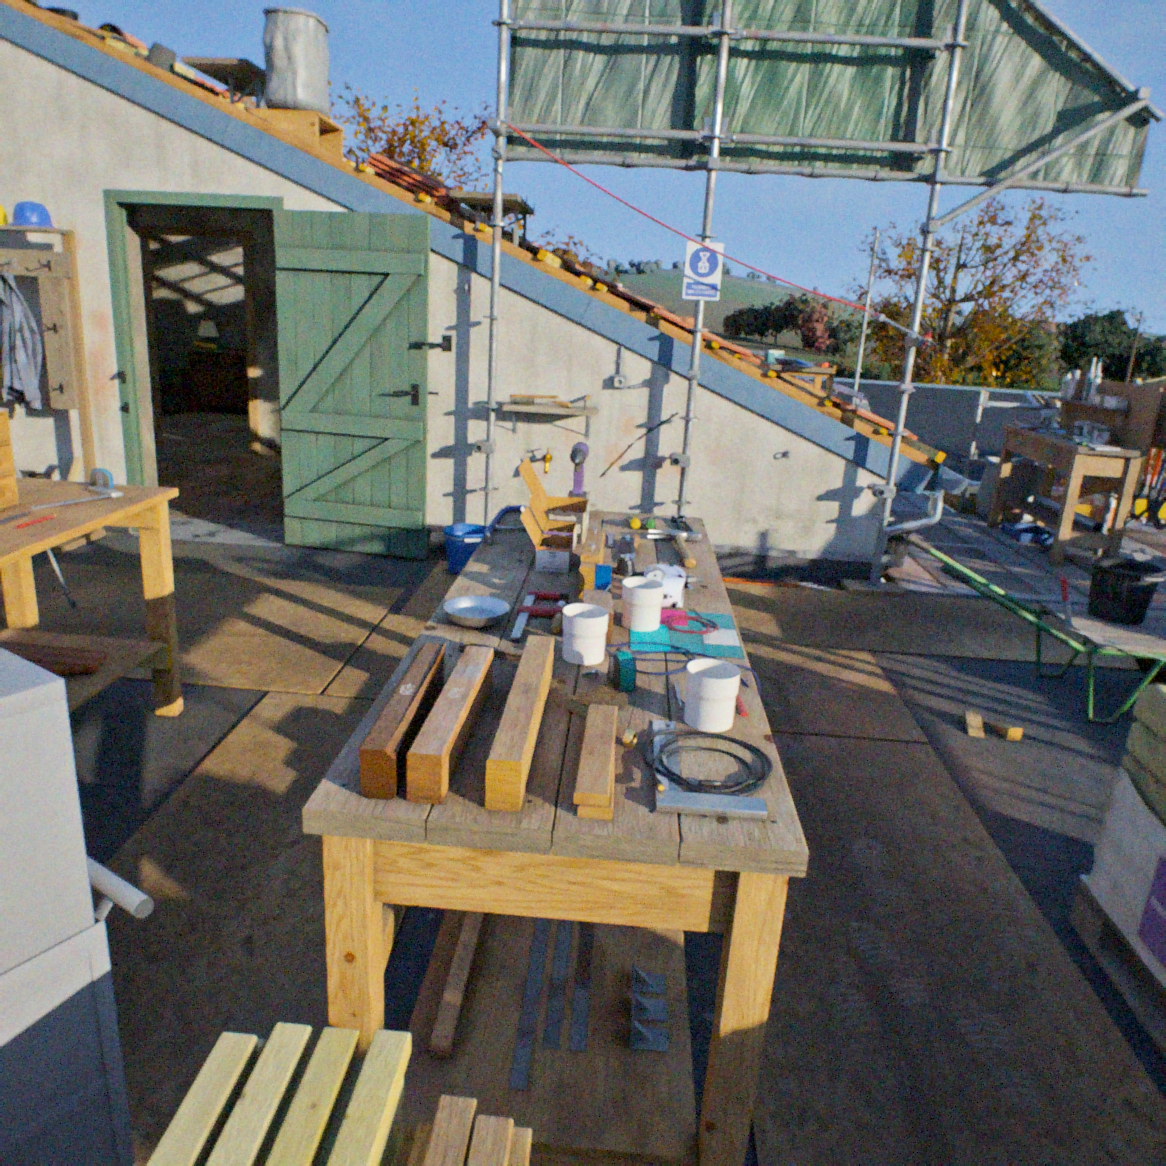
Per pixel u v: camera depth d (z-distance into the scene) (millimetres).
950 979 2186
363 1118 884
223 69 5255
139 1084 1763
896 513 7694
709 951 2255
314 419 5319
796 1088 1849
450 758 1319
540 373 5278
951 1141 1743
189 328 11499
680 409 5284
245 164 5048
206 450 8742
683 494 5274
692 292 4941
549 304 5140
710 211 4823
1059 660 4399
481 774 1367
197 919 2242
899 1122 1780
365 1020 1393
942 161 4676
